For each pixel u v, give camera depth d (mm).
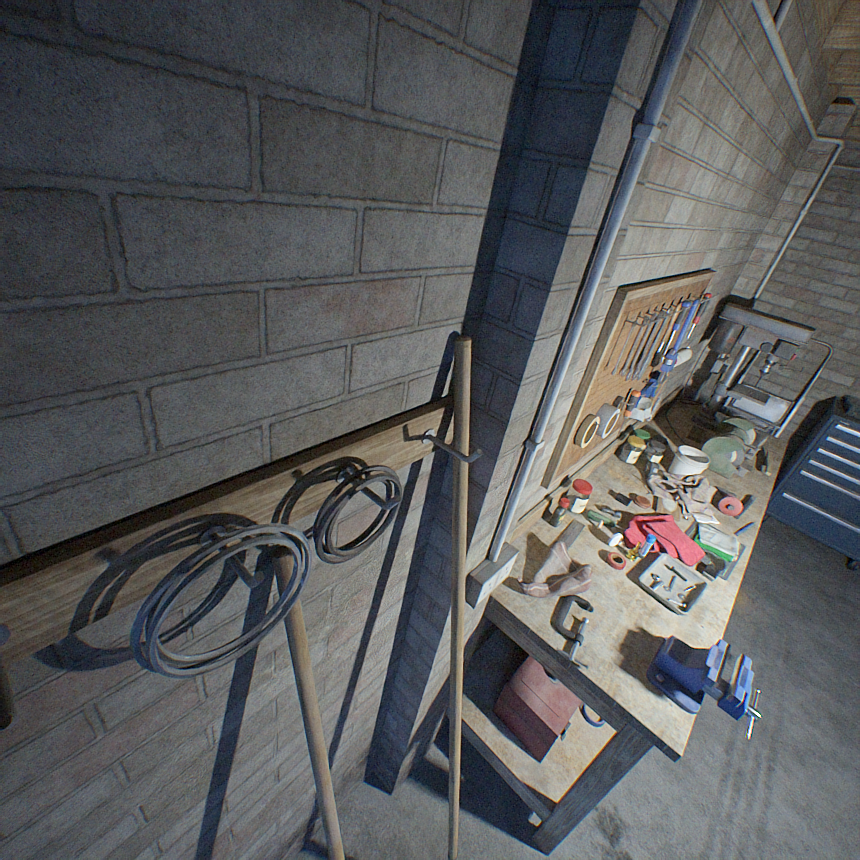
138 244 323
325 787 765
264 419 484
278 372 468
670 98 610
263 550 586
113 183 296
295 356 475
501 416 740
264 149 355
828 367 3138
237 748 789
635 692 1090
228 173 344
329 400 544
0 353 295
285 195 385
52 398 329
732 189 1477
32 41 243
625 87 513
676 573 1448
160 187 317
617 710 1070
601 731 1656
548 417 800
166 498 441
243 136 340
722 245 1771
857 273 2904
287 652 759
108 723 528
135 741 579
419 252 538
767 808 1731
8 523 347
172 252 342
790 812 1733
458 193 539
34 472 343
